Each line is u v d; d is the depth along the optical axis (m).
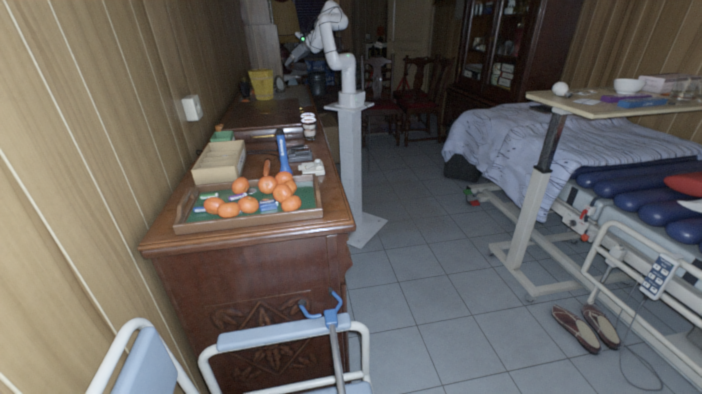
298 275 0.885
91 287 0.578
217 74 1.729
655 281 1.109
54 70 0.547
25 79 0.486
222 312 0.895
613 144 1.644
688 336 1.348
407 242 2.141
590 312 1.547
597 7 2.164
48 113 0.523
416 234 2.218
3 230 0.424
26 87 0.486
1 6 0.459
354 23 6.677
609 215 1.331
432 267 1.923
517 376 1.333
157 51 0.981
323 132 1.416
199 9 1.515
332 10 1.652
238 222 0.765
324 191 0.928
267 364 1.053
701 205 1.073
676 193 1.293
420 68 3.727
